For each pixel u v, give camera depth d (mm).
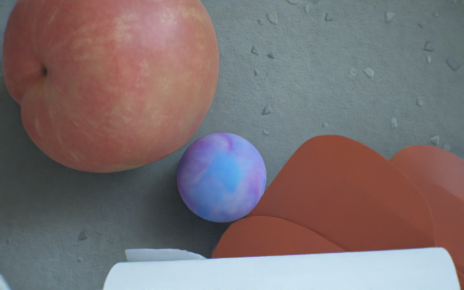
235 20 437
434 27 438
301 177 393
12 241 412
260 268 317
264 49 434
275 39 435
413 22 438
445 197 401
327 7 439
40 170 419
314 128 426
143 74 351
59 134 362
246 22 437
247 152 392
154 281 314
